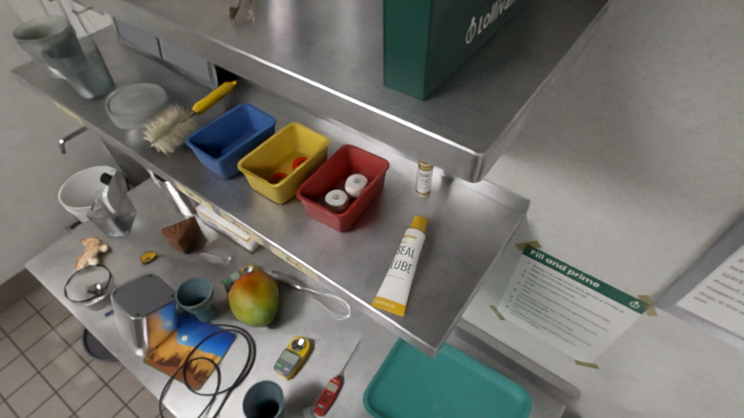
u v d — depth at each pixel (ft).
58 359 6.617
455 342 3.688
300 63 1.247
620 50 1.569
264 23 1.404
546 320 2.926
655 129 1.676
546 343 3.116
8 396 6.279
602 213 2.083
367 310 2.082
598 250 2.250
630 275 2.230
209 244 4.400
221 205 2.471
